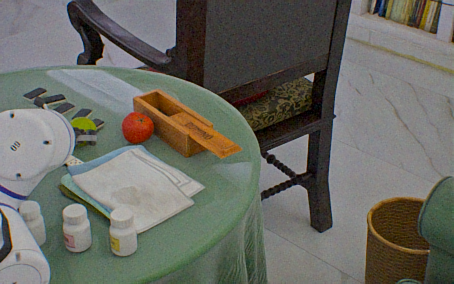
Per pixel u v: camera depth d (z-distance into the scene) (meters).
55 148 1.085
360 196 2.631
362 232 2.463
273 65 2.028
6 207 1.057
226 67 1.920
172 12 4.029
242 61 1.945
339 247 2.399
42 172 1.087
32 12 4.008
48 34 3.774
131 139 1.512
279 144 2.195
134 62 3.517
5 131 1.061
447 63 3.430
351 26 3.719
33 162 1.064
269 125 2.204
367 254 2.116
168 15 3.994
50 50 3.618
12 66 3.470
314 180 2.392
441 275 1.615
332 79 2.211
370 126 3.034
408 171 2.764
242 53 1.930
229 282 1.388
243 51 1.928
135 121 1.509
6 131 1.061
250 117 2.161
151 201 1.346
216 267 1.348
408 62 3.527
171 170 1.428
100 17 2.128
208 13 1.788
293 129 2.216
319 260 2.345
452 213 1.524
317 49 2.109
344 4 2.070
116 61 3.524
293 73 2.093
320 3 2.018
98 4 4.113
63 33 3.786
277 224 2.495
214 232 1.297
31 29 3.822
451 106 3.174
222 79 1.933
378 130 3.008
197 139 1.459
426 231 1.567
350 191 2.656
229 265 1.367
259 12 1.892
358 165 2.795
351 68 3.474
